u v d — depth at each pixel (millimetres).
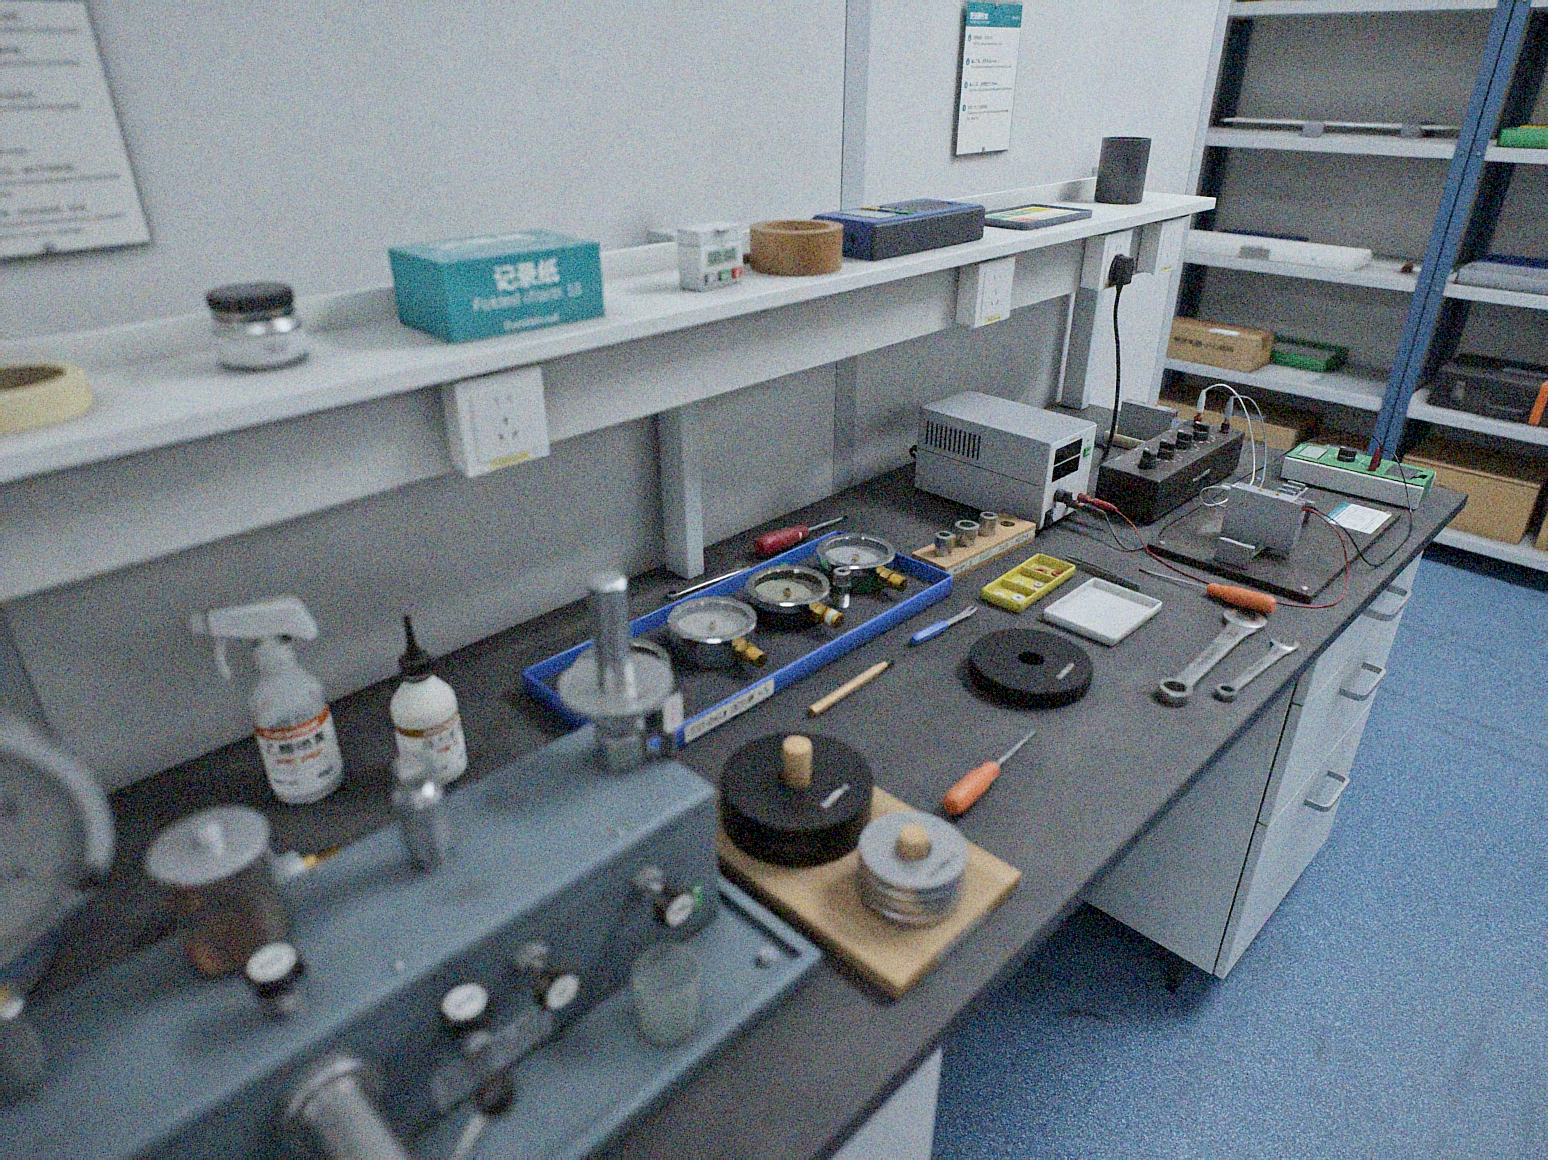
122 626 956
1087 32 1755
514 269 896
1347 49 3371
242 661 1051
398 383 816
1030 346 1965
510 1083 532
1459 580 3219
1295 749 1512
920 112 1517
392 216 1010
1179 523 1531
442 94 1005
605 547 1355
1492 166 3189
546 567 1295
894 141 1497
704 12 1190
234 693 1056
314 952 626
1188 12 1974
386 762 1035
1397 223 3433
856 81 1399
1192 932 1729
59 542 719
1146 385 2400
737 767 928
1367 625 1593
